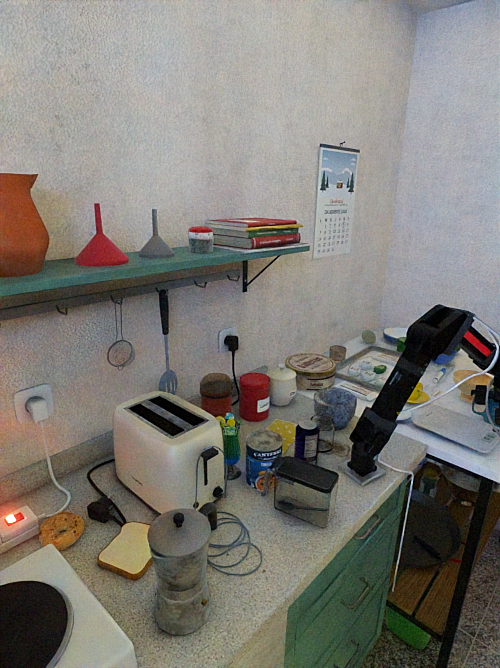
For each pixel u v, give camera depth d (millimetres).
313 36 1367
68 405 1038
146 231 1083
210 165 1184
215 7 1076
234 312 1402
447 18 1750
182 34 1027
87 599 656
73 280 767
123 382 1141
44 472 995
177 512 686
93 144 932
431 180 1936
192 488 881
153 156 1047
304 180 1510
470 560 1229
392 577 1541
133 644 659
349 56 1531
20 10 777
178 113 1070
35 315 928
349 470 1066
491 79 1697
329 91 1494
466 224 1881
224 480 968
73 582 683
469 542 1218
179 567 626
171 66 1025
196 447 868
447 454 1170
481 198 1818
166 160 1077
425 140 1914
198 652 650
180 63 1041
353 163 1700
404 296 2150
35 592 652
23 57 798
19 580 685
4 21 763
